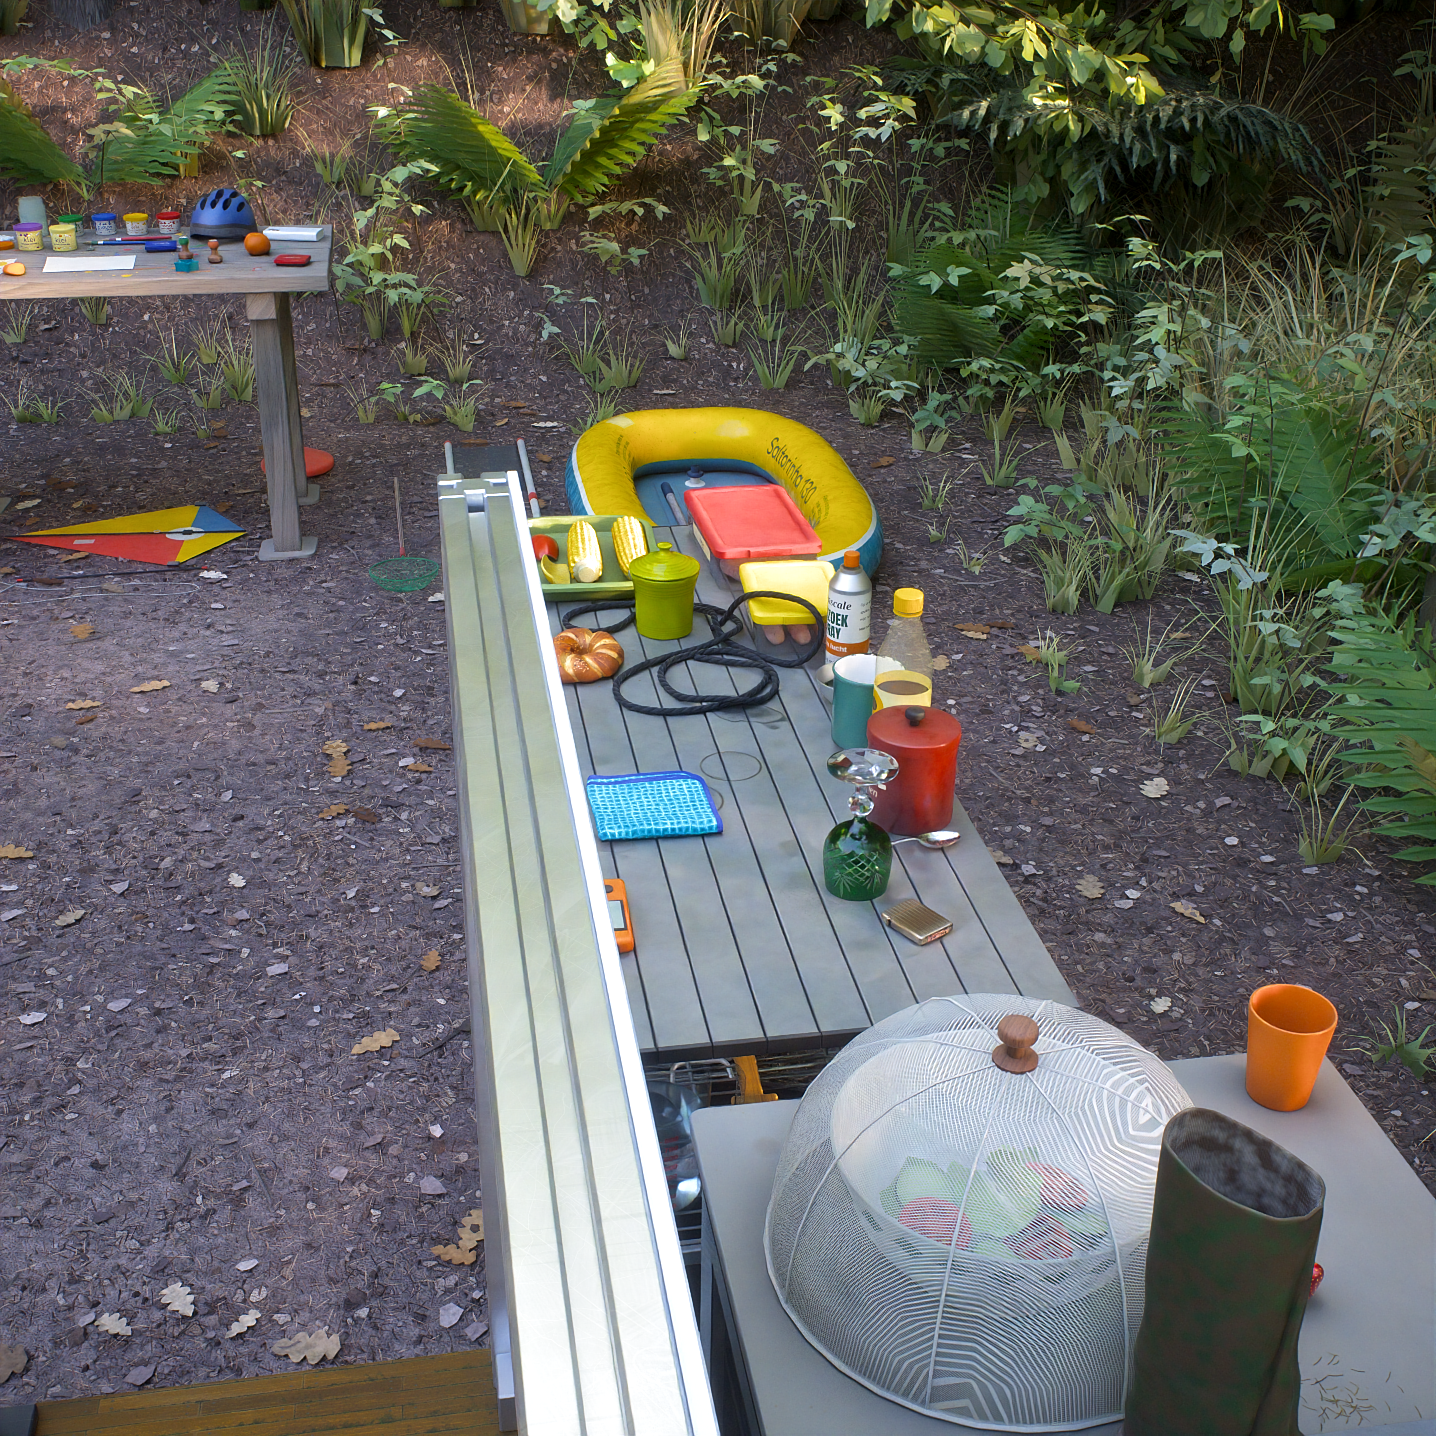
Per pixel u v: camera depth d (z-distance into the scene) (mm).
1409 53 6730
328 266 4372
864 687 1956
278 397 4453
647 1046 1517
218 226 4526
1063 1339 1204
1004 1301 1169
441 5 6305
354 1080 2713
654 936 1666
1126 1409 1078
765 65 6162
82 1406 1270
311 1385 1290
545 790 684
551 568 2437
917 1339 1130
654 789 1894
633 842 1818
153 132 5926
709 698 2084
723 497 2559
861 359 5984
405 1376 1298
